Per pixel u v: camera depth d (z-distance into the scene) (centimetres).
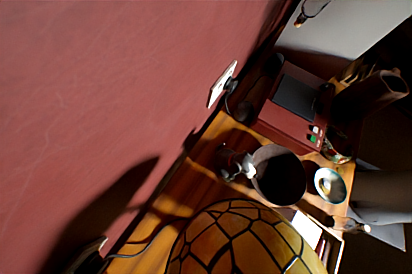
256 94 60.5
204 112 42.5
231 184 46.1
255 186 44.1
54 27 6.0
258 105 58.6
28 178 8.7
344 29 49.1
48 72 6.7
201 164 47.2
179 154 45.7
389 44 228.4
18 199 8.9
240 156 35.8
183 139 38.7
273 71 64.9
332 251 41.9
